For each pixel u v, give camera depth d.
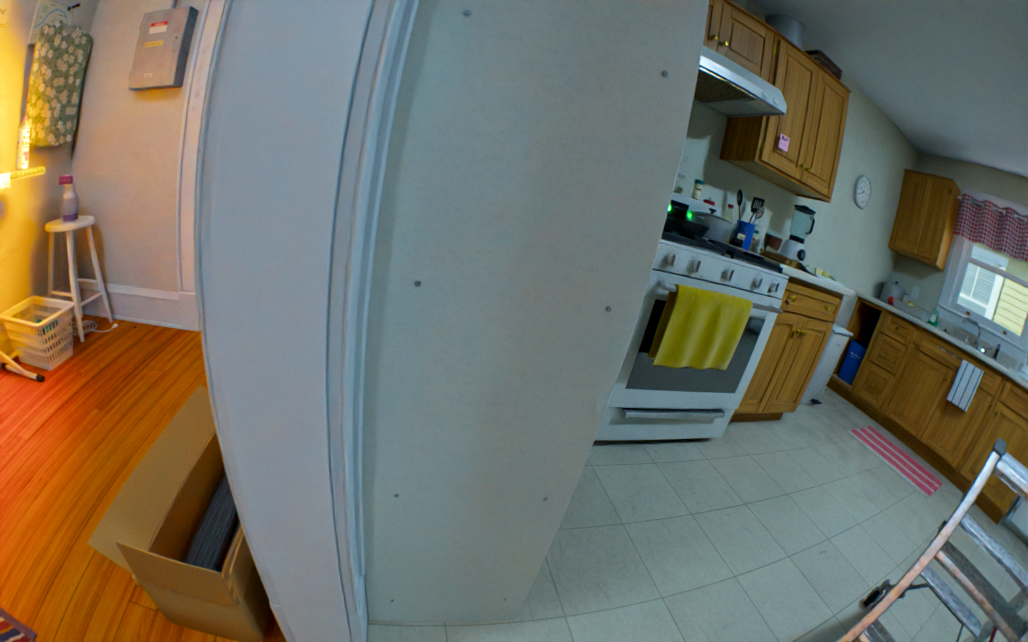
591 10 0.367
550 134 0.421
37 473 0.625
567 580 0.947
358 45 0.269
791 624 0.776
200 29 1.171
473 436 0.561
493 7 0.352
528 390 0.547
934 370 1.772
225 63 0.251
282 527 0.449
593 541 1.098
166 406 1.171
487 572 0.706
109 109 1.194
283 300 0.341
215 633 0.547
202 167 0.283
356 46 0.269
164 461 0.710
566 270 0.489
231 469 0.407
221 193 0.292
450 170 0.419
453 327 0.491
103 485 0.749
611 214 0.470
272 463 0.407
